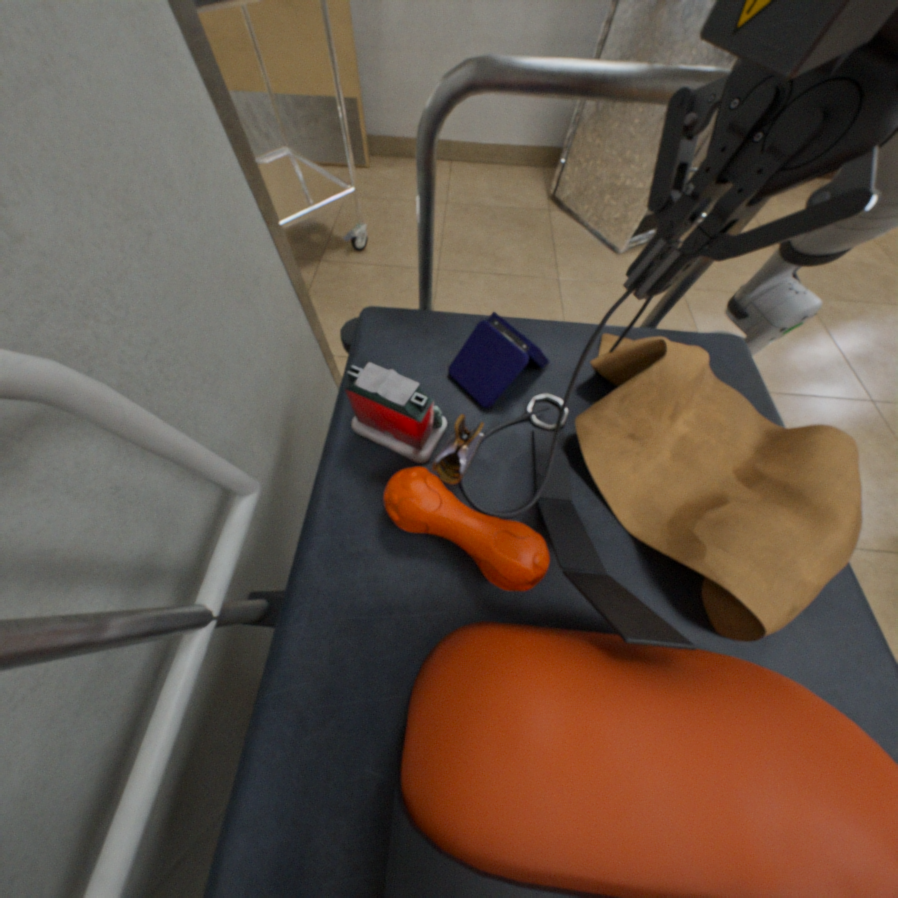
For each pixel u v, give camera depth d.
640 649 0.196
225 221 0.389
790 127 0.150
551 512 0.313
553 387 0.398
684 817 0.127
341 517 0.321
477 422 0.373
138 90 0.273
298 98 1.631
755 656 0.274
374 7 1.455
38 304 0.219
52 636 0.150
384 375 0.282
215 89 0.353
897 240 1.650
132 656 0.316
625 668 0.172
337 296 1.390
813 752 0.143
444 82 0.292
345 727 0.248
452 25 1.480
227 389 0.420
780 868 0.121
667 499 0.334
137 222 0.282
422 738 0.161
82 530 0.260
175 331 0.331
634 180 1.339
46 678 0.244
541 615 0.285
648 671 0.171
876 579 0.907
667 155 0.194
